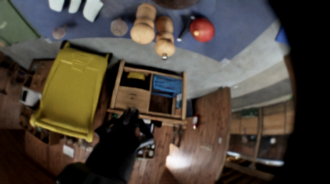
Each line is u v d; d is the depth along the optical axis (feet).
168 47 0.635
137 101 4.711
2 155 2.417
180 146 10.137
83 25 0.951
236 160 9.710
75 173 0.270
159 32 0.701
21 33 1.153
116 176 0.321
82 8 0.701
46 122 2.833
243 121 8.720
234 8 0.295
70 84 3.722
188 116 10.151
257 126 5.624
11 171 2.050
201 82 5.702
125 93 4.803
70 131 3.112
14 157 3.523
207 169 4.647
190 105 9.801
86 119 3.784
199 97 8.650
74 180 0.238
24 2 0.350
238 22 0.382
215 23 0.556
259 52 1.405
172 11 0.638
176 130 12.496
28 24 0.978
